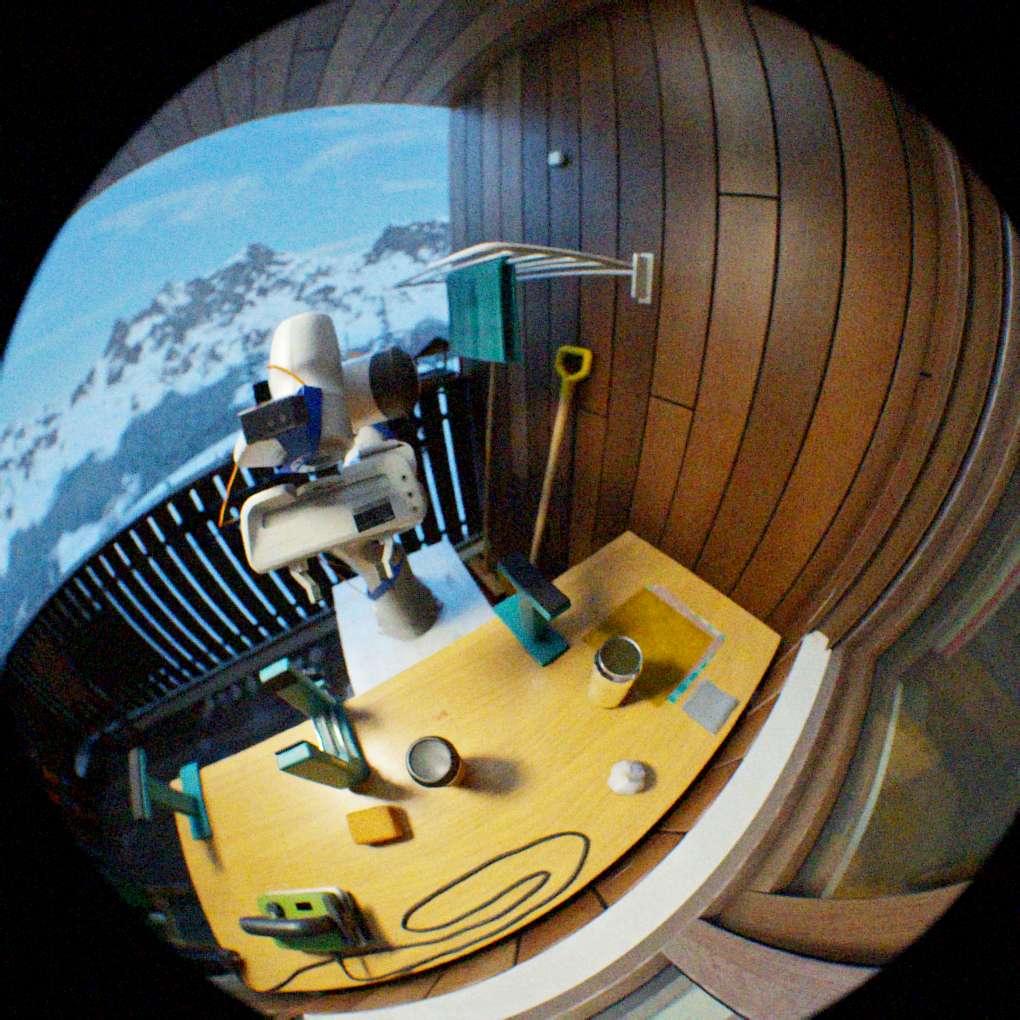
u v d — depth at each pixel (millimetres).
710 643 491
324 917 104
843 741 190
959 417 127
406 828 270
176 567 766
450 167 741
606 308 668
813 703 307
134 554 578
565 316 780
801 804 172
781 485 523
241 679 1111
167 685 788
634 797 312
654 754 358
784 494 524
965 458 128
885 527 256
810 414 418
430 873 222
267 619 1208
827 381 365
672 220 420
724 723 378
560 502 1195
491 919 174
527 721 410
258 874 132
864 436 343
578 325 764
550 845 266
